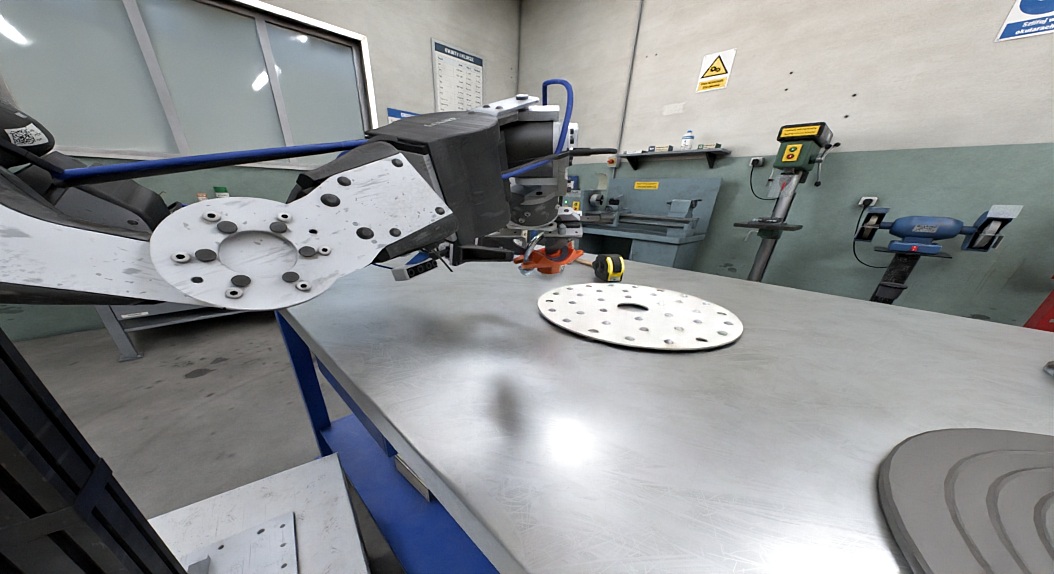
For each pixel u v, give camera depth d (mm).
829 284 2142
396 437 256
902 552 171
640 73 2577
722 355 386
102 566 288
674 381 328
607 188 3043
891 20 1685
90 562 290
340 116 2632
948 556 162
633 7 2481
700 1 2196
